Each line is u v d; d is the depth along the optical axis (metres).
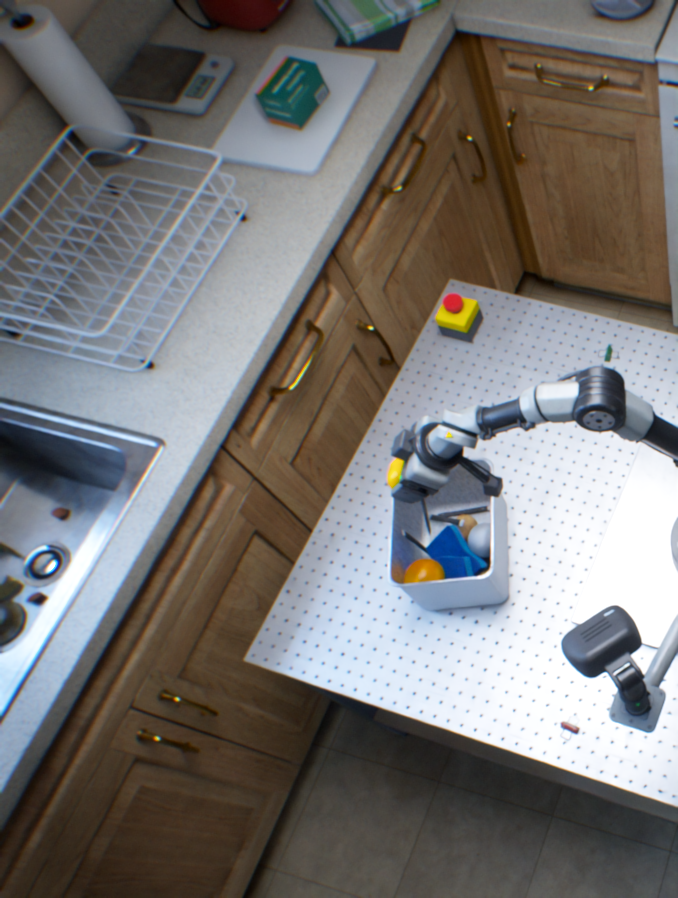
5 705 1.181
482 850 1.961
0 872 1.200
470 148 2.008
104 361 1.417
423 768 2.040
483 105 1.982
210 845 1.679
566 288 2.607
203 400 1.379
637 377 1.626
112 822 1.399
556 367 1.642
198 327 1.439
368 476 1.559
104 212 1.551
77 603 1.243
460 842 1.970
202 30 1.745
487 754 1.816
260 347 1.424
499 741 1.357
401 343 1.919
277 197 1.552
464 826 1.984
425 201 1.870
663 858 1.941
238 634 1.600
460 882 1.935
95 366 1.413
